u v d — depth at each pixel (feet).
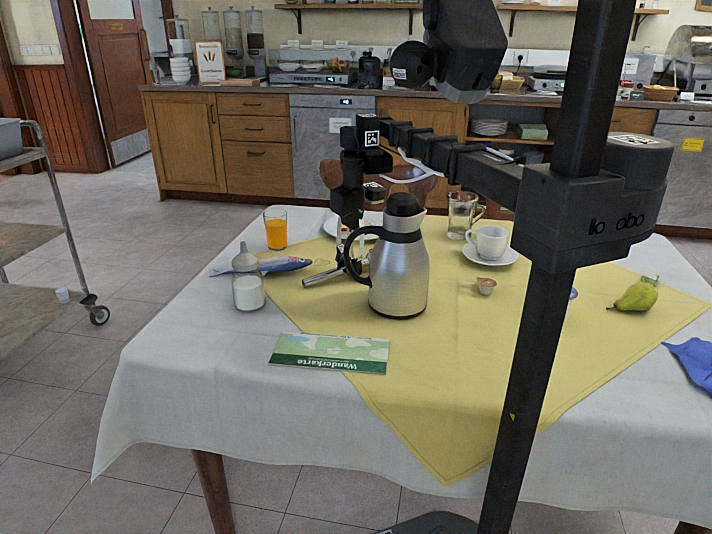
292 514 4.531
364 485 4.830
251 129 10.903
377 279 3.073
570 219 1.505
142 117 16.464
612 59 1.361
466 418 2.475
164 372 2.772
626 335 3.005
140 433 3.006
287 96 10.534
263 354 2.834
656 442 2.335
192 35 12.288
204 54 10.879
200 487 4.785
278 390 2.659
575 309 3.279
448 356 2.819
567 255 1.574
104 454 2.934
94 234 10.496
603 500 2.574
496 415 2.441
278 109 10.698
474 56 1.507
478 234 3.831
